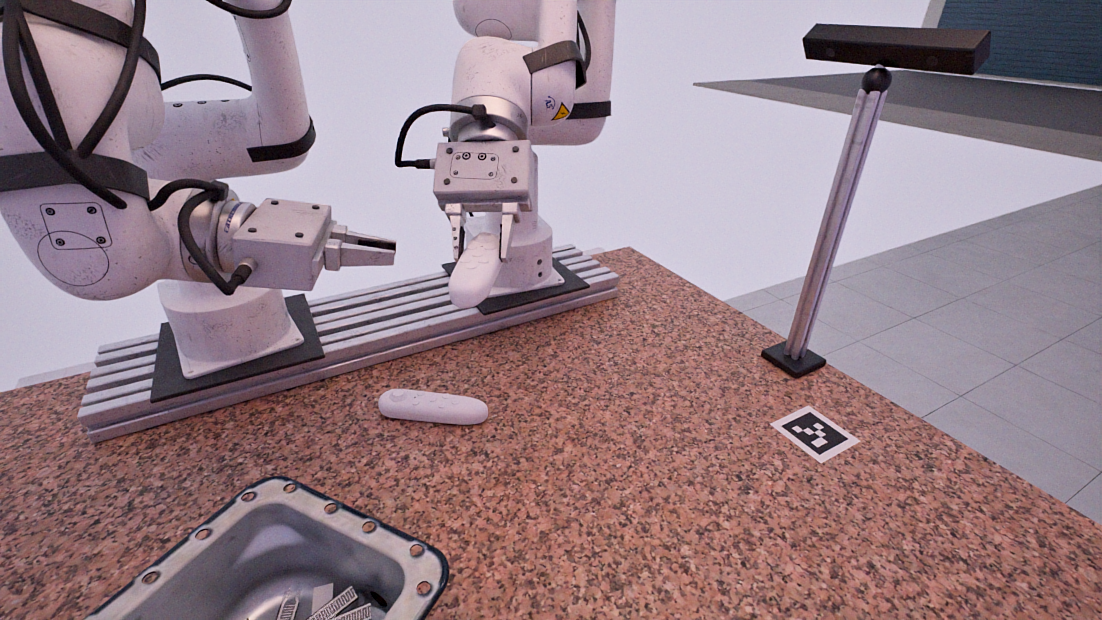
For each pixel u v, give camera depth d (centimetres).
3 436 57.7
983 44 45.9
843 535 48.5
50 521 48.5
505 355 72.3
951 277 272.6
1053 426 175.9
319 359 65.5
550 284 79.9
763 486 53.3
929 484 53.8
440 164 48.9
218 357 60.9
